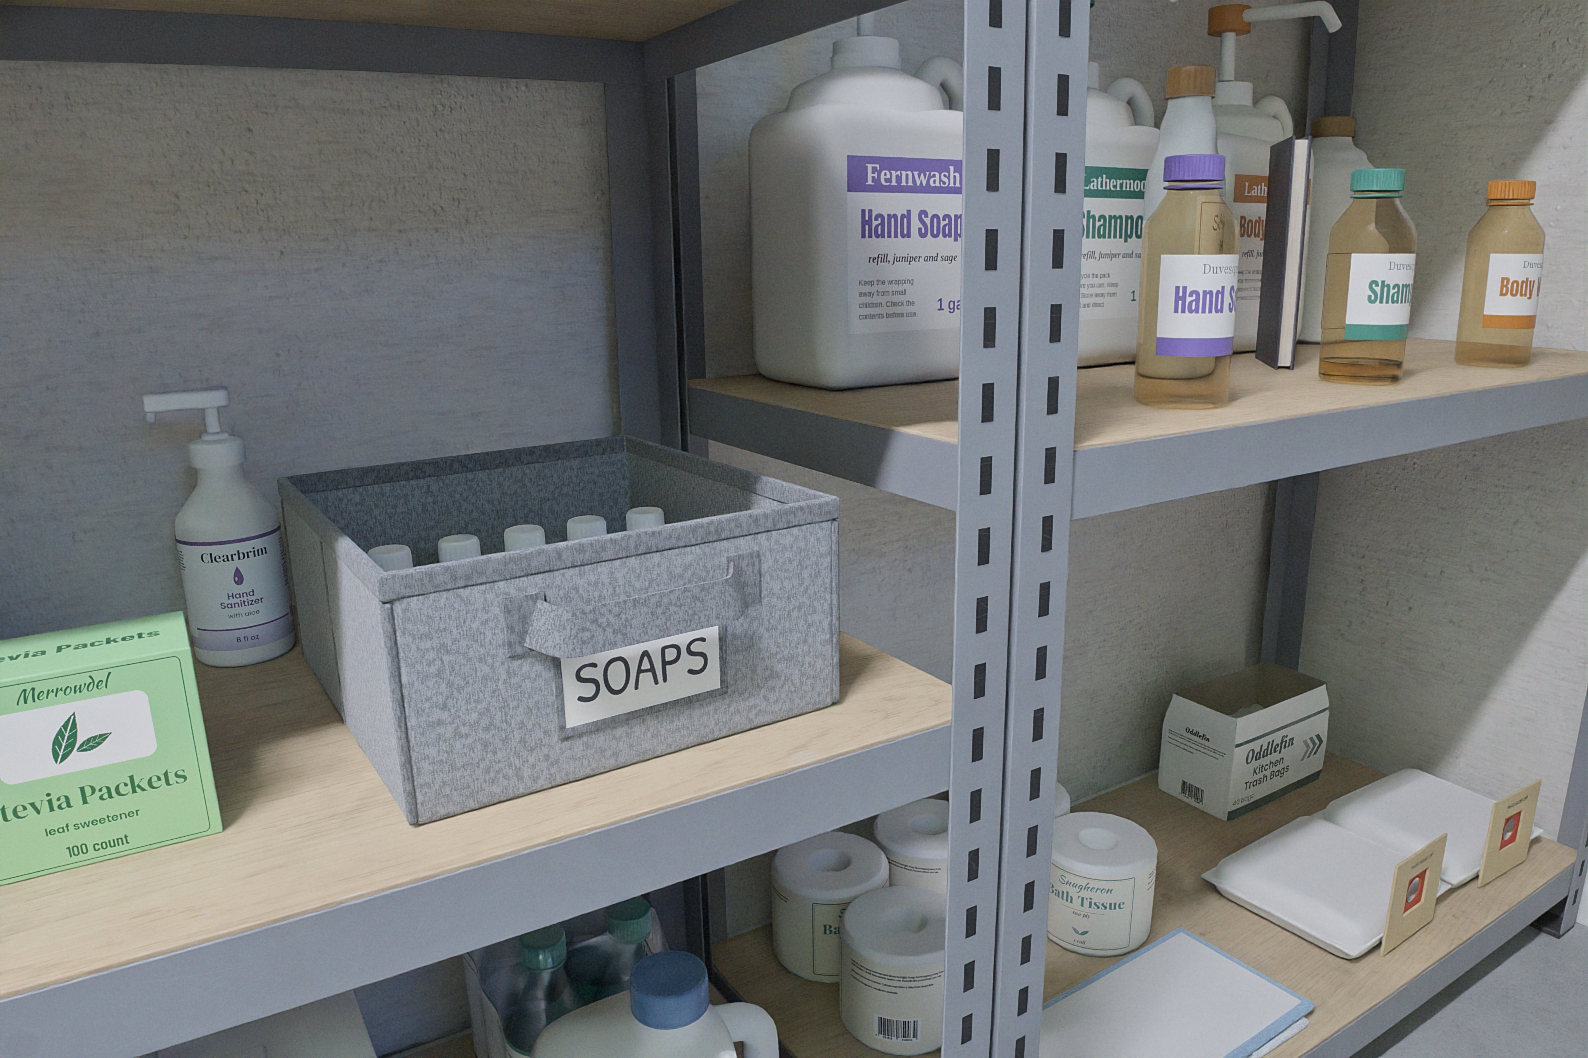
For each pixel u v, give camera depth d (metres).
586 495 0.776
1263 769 1.300
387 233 0.810
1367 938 1.011
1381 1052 1.034
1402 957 1.024
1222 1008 0.941
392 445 0.844
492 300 0.862
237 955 0.409
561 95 0.857
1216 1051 0.889
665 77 0.831
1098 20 1.136
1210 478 0.664
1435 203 1.258
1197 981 0.979
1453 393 0.809
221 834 0.478
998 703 0.601
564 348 0.902
